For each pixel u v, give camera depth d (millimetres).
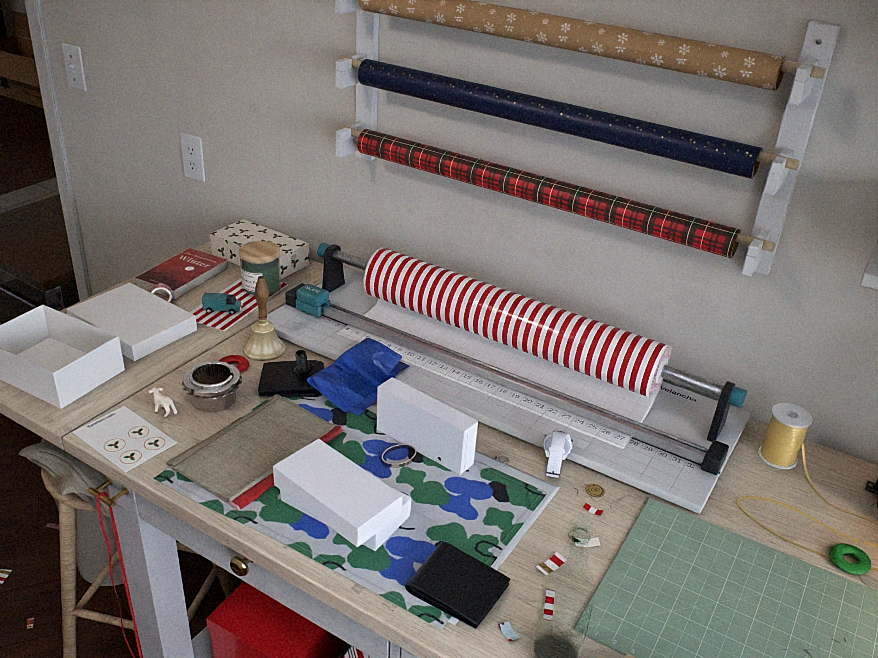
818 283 1390
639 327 1609
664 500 1331
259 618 1677
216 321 1710
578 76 1462
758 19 1269
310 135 1849
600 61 1429
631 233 1535
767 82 1223
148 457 1343
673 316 1560
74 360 1434
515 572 1184
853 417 1455
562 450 1317
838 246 1347
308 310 1703
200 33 1896
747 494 1354
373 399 1508
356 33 1649
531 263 1680
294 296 1718
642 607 1139
